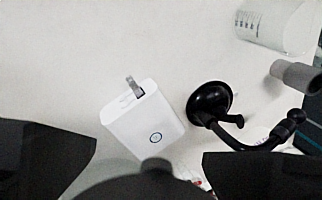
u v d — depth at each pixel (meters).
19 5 0.148
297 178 0.074
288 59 0.263
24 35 0.157
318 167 0.079
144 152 0.207
